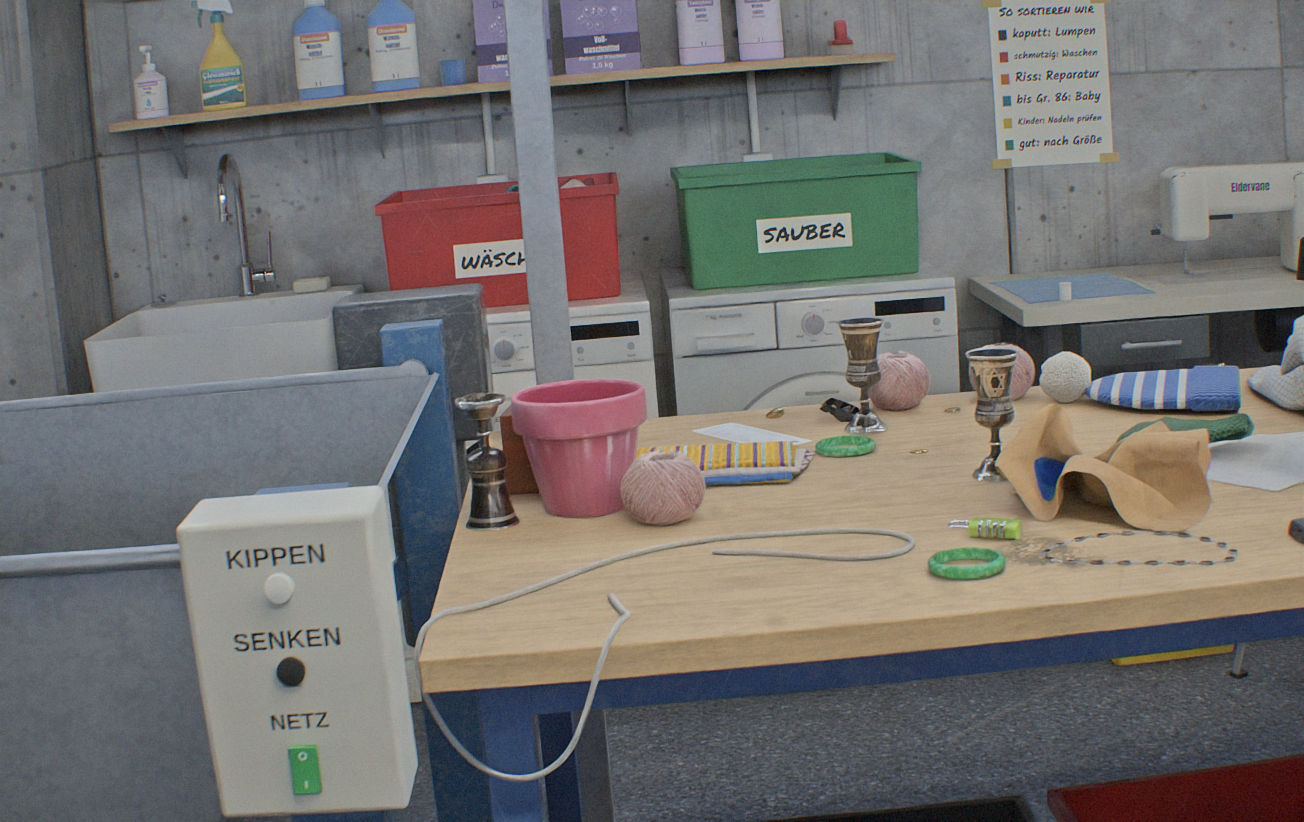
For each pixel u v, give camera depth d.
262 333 3.689
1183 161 4.269
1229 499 1.695
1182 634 1.499
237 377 3.712
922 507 1.771
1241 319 4.357
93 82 4.152
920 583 1.525
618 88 4.198
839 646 1.438
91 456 2.251
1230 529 1.594
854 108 4.223
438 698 2.359
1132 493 1.644
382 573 1.310
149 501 2.266
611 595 1.549
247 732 1.308
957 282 4.318
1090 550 1.574
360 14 4.141
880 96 4.218
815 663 1.493
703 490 1.782
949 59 4.204
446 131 4.207
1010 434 2.055
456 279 3.695
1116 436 1.999
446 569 1.688
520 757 1.503
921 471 1.916
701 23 4.022
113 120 4.173
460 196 4.025
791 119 4.224
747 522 1.770
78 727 1.484
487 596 1.591
